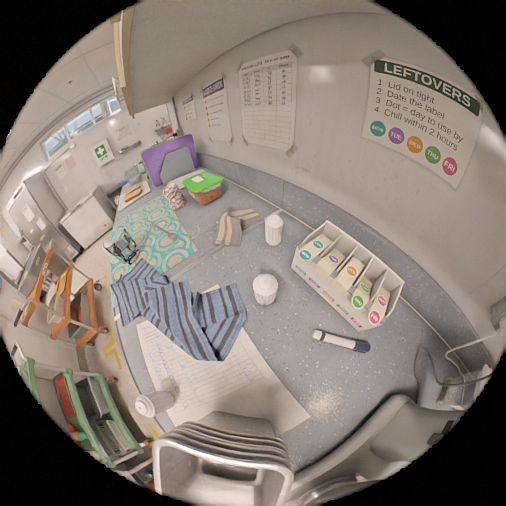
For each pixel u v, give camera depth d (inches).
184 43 3.78
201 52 6.36
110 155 59.99
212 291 11.63
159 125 72.69
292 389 6.44
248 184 21.07
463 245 3.38
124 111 48.96
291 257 13.60
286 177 15.82
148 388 5.71
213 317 9.88
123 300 10.45
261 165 17.79
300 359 7.86
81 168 48.41
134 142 70.98
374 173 8.02
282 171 15.72
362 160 8.23
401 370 5.07
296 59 5.34
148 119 66.55
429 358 4.35
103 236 73.95
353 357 7.22
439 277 5.83
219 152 23.74
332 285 8.75
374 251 10.54
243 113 13.78
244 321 9.94
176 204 19.74
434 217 5.25
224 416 4.60
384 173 7.35
